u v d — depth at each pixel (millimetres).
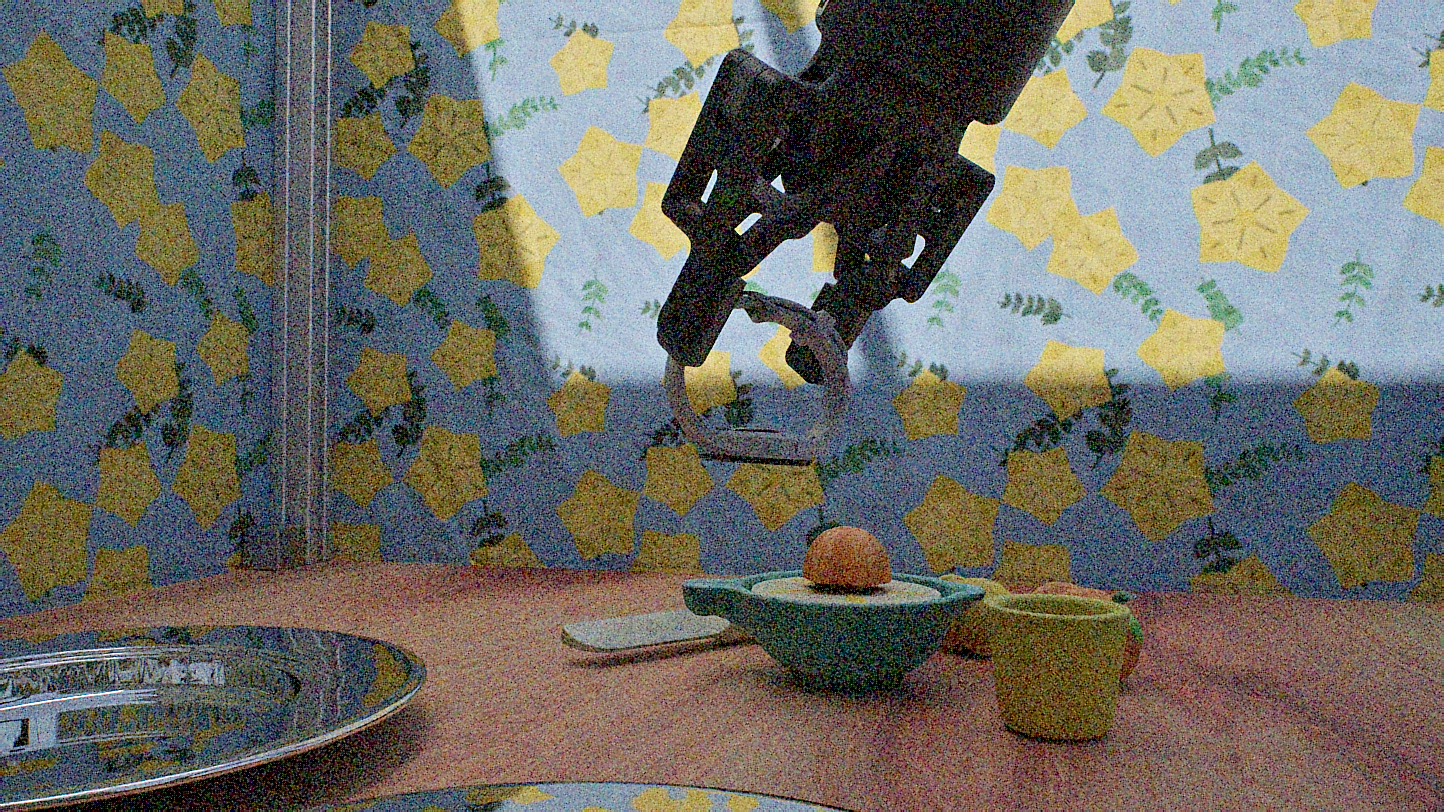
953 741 433
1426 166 788
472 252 953
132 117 789
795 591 525
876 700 495
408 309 966
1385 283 793
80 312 743
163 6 820
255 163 928
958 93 334
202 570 865
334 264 978
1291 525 805
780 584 547
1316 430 802
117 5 775
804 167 354
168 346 826
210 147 872
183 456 843
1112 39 837
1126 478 831
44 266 713
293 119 957
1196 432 820
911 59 329
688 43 912
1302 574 803
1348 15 801
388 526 967
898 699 498
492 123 950
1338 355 799
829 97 337
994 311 854
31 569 704
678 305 367
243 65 912
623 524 919
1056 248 844
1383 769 402
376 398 972
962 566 857
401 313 967
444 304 958
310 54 946
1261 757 415
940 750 421
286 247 950
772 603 493
